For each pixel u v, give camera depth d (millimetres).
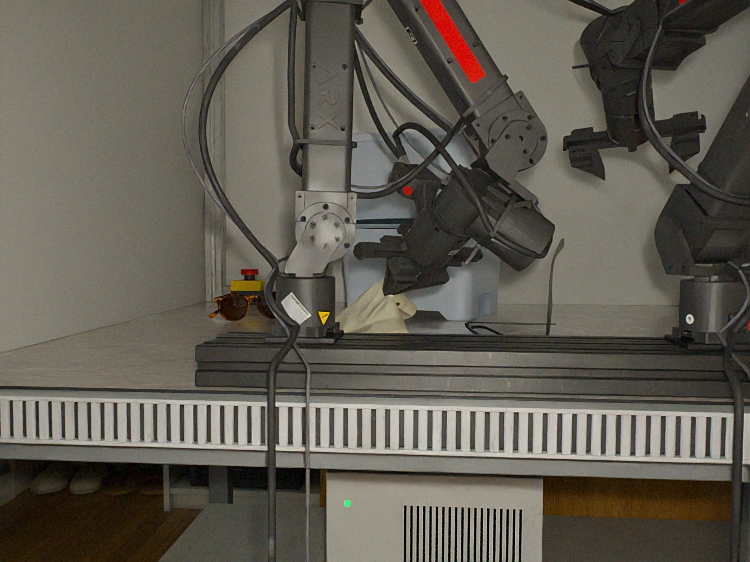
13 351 914
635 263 1644
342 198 716
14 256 927
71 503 2340
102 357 870
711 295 680
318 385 684
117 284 1227
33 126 968
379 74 1669
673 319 1338
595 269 1652
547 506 1793
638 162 1631
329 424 645
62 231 1045
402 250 789
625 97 822
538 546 1125
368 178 1332
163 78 1424
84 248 1111
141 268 1326
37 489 2408
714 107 1611
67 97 1056
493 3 1639
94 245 1143
